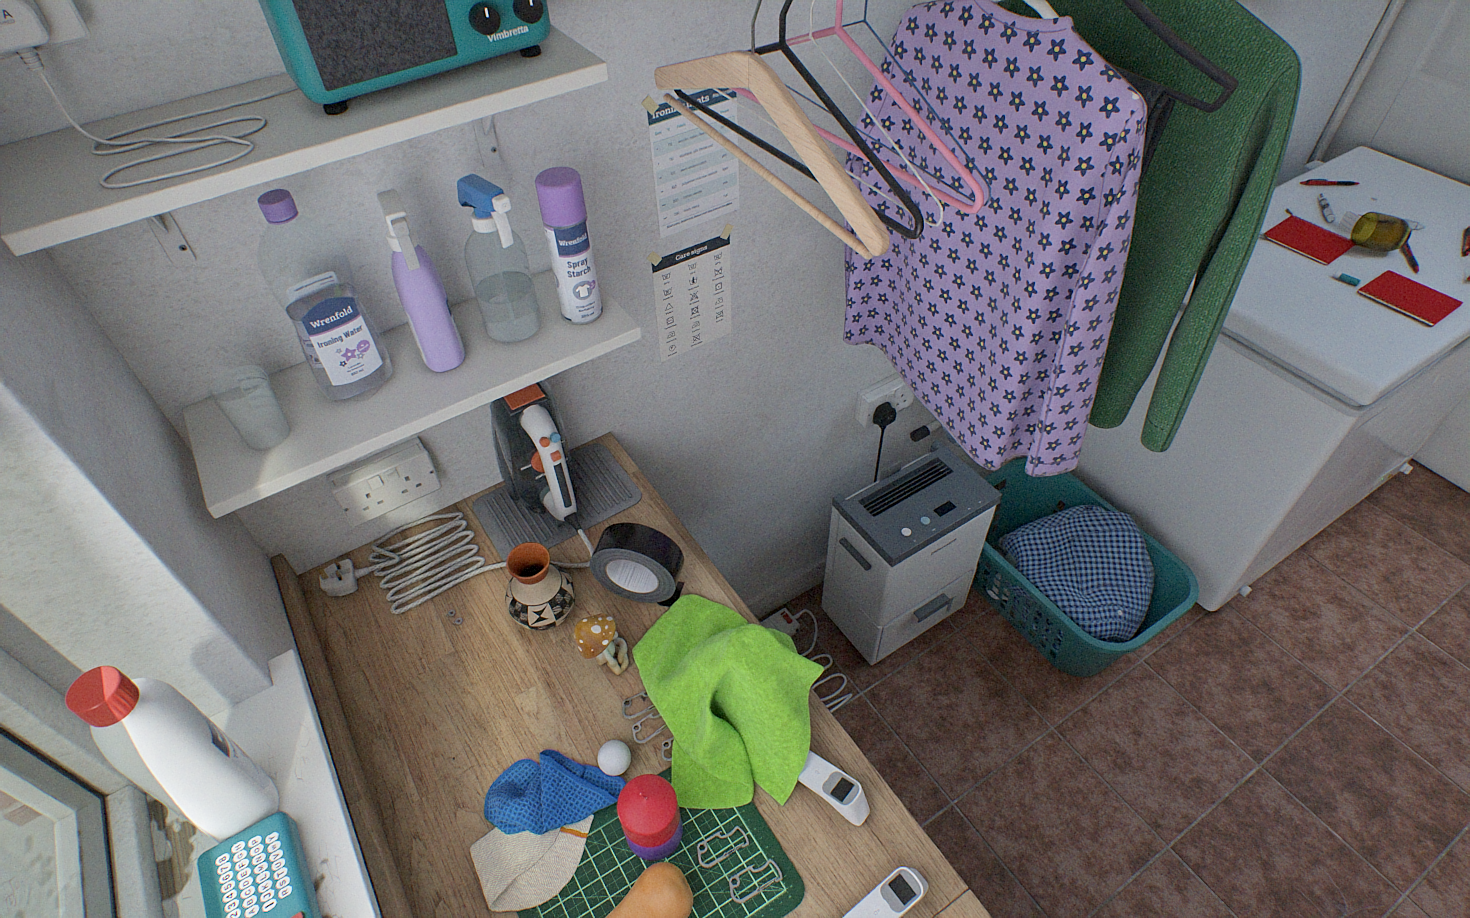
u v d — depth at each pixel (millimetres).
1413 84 2160
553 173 991
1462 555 2292
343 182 978
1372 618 2169
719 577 1268
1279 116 952
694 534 1850
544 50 882
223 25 822
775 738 1028
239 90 845
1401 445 2165
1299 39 1963
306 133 768
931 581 1960
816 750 1076
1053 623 1990
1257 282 1811
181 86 834
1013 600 2135
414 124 786
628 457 1448
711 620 1204
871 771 1054
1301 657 2101
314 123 783
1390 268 1827
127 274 912
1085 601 1953
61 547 692
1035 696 2059
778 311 1546
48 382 680
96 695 630
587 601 1248
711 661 1064
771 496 1928
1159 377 1229
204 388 1038
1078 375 1066
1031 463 1187
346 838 808
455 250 1112
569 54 871
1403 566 2275
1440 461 2465
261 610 1044
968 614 2228
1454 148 2138
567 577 1196
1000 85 983
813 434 1864
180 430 1055
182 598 790
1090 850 1808
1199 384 1899
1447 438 2424
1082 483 2190
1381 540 2337
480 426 1324
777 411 1737
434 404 1018
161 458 916
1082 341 1022
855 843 995
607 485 1402
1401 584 2236
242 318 1011
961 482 1898
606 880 975
